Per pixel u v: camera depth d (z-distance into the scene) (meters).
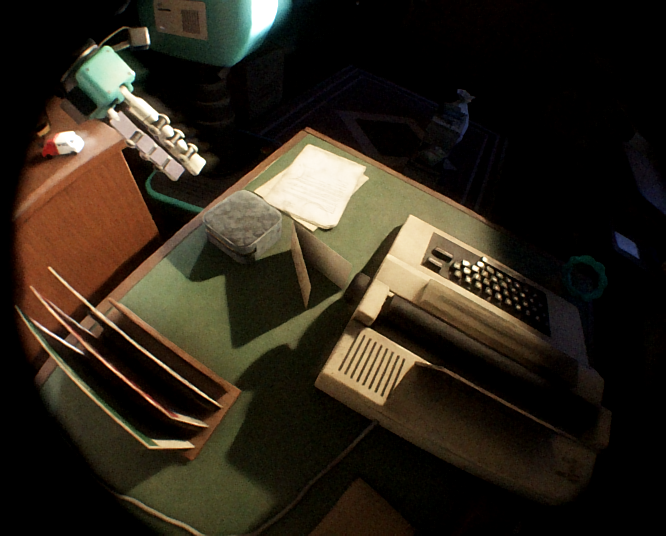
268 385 0.393
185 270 0.460
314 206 0.582
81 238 0.531
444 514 0.341
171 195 1.094
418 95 2.483
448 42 2.409
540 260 0.636
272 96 1.884
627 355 1.325
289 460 0.348
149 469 0.307
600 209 1.399
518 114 2.595
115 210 0.580
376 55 2.838
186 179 1.150
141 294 0.423
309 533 0.306
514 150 2.316
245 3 0.660
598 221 2.035
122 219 0.609
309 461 0.352
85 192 0.495
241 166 1.241
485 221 0.668
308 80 2.265
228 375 0.389
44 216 0.434
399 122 2.155
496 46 2.256
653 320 1.268
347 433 0.379
